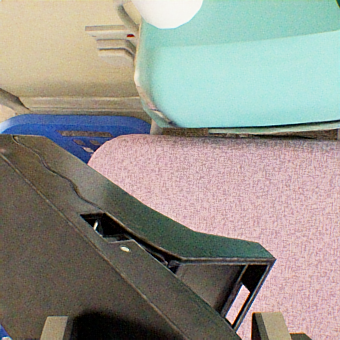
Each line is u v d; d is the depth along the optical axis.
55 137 1.181
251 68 0.310
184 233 0.175
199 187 0.361
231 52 0.310
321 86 0.313
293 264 0.336
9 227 0.170
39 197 0.162
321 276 0.330
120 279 0.142
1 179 0.173
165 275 0.149
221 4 0.314
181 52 0.318
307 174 0.342
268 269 0.186
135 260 0.150
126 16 0.400
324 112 0.337
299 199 0.341
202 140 0.367
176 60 0.320
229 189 0.355
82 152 1.248
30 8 0.819
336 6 0.294
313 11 0.297
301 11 0.299
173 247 0.165
